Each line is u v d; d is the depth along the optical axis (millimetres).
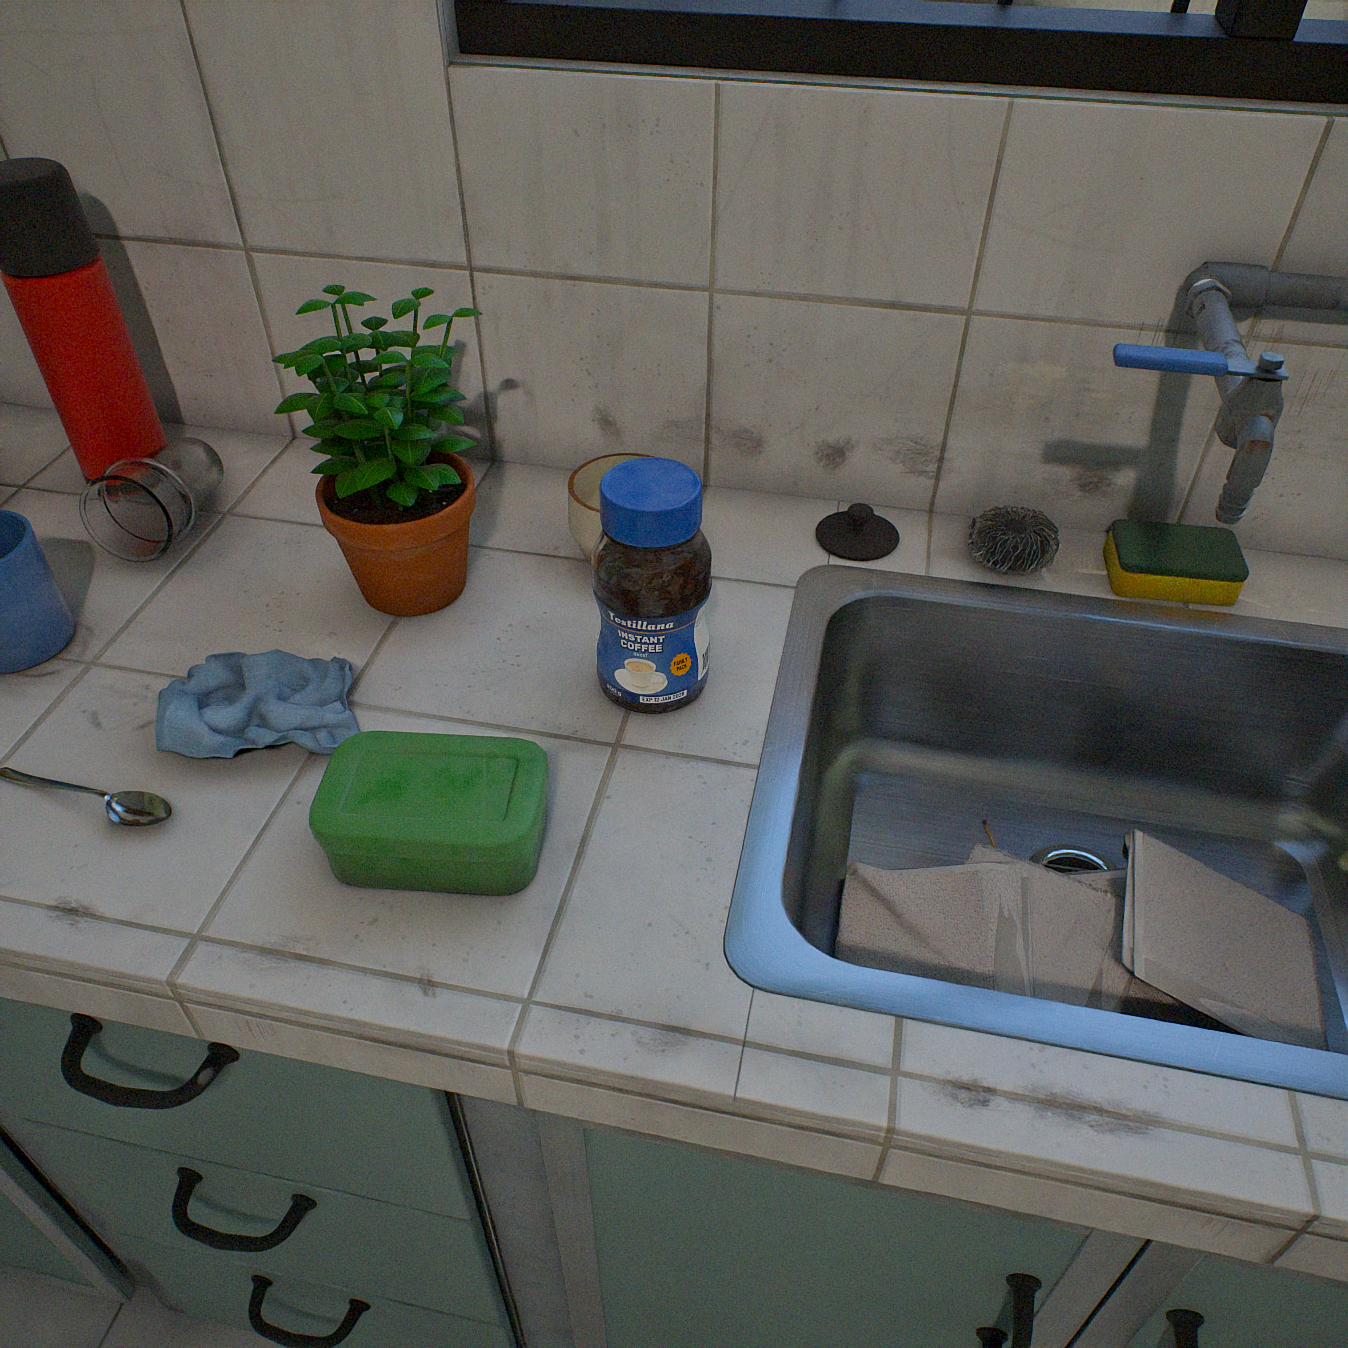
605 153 811
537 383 951
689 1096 572
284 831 690
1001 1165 551
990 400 875
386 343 763
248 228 911
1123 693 881
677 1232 727
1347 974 805
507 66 792
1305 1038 752
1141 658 857
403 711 770
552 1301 930
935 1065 574
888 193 788
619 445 976
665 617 704
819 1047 581
